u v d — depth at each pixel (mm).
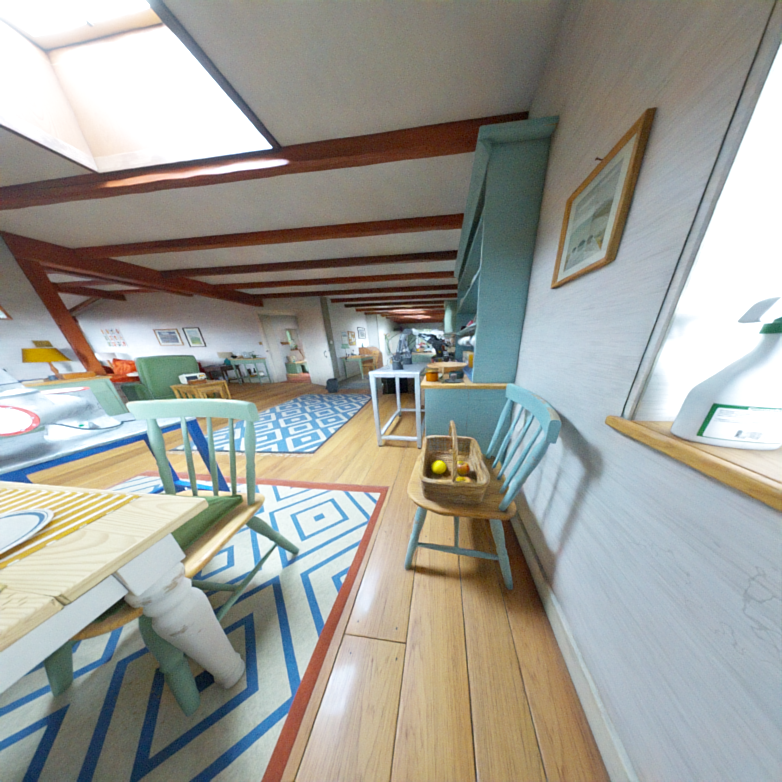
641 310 378
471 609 681
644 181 376
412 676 546
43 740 463
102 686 536
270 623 652
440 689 525
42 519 348
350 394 3598
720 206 279
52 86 1006
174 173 1127
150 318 4653
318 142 1009
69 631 289
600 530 470
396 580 768
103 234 1799
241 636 624
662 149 346
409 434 1992
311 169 1080
